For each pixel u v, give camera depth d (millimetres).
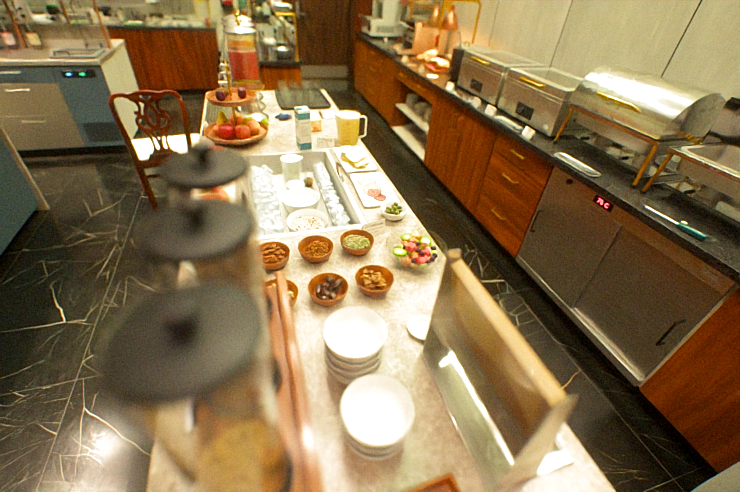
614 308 1911
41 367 1840
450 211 3262
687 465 1643
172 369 250
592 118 2040
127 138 2585
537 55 3043
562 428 831
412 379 908
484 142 2750
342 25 6273
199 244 359
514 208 2526
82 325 2057
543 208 2267
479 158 2840
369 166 1846
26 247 2551
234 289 315
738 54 1813
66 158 3640
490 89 2799
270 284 1092
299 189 1712
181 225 379
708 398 1519
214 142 1980
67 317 2095
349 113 2014
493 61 2729
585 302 2085
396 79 4216
